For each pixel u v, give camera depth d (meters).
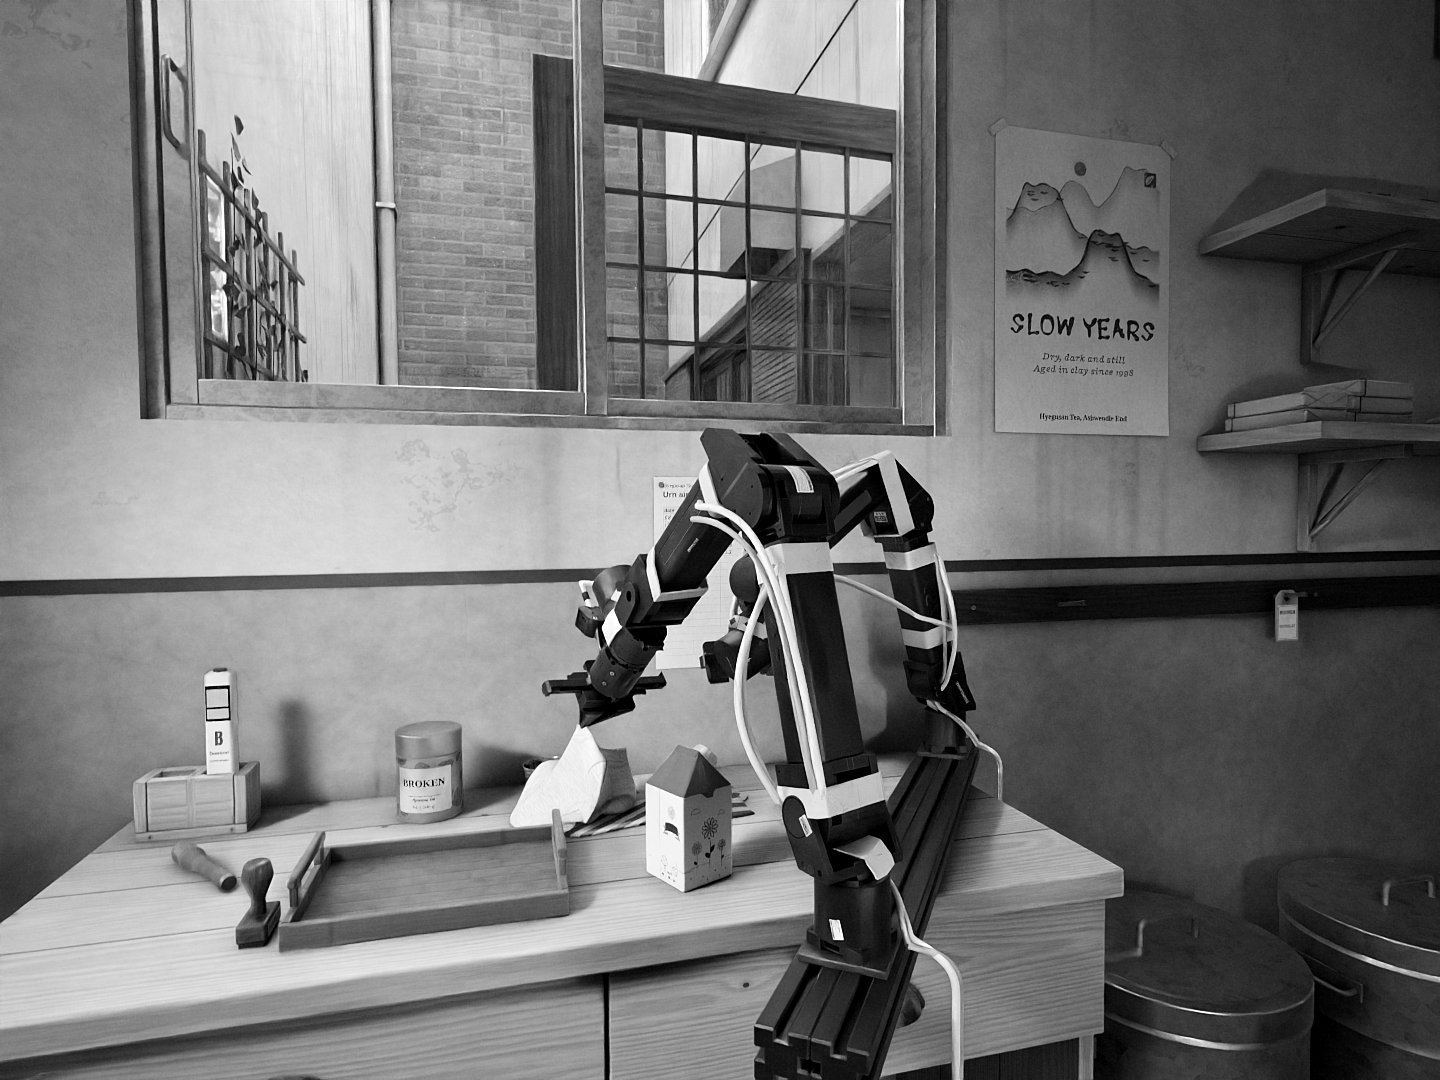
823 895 0.621
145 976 0.680
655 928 0.754
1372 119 1.550
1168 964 1.106
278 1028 0.675
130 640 1.049
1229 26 1.459
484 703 1.165
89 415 1.030
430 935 0.744
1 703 1.015
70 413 1.025
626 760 1.098
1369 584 1.564
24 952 0.720
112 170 1.028
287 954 0.713
